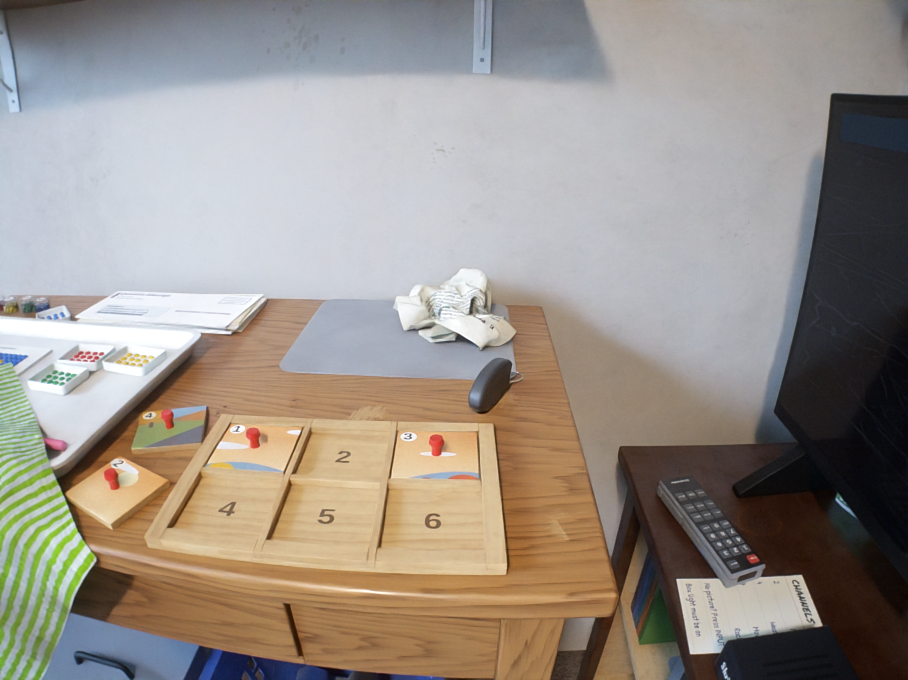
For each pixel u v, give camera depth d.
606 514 0.928
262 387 0.533
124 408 0.447
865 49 0.620
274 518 0.351
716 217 0.730
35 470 0.346
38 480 0.343
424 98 0.687
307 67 0.673
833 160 0.561
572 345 0.810
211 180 0.732
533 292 0.782
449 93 0.683
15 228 0.761
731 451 0.745
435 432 0.454
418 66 0.671
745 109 0.670
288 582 0.313
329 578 0.317
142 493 0.364
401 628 0.368
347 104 0.691
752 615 0.471
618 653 0.919
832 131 0.557
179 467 0.407
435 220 0.748
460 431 0.457
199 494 0.374
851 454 0.524
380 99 0.688
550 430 0.478
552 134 0.699
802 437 0.634
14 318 0.622
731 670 0.382
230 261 0.777
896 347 0.459
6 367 0.514
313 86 0.683
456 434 0.452
